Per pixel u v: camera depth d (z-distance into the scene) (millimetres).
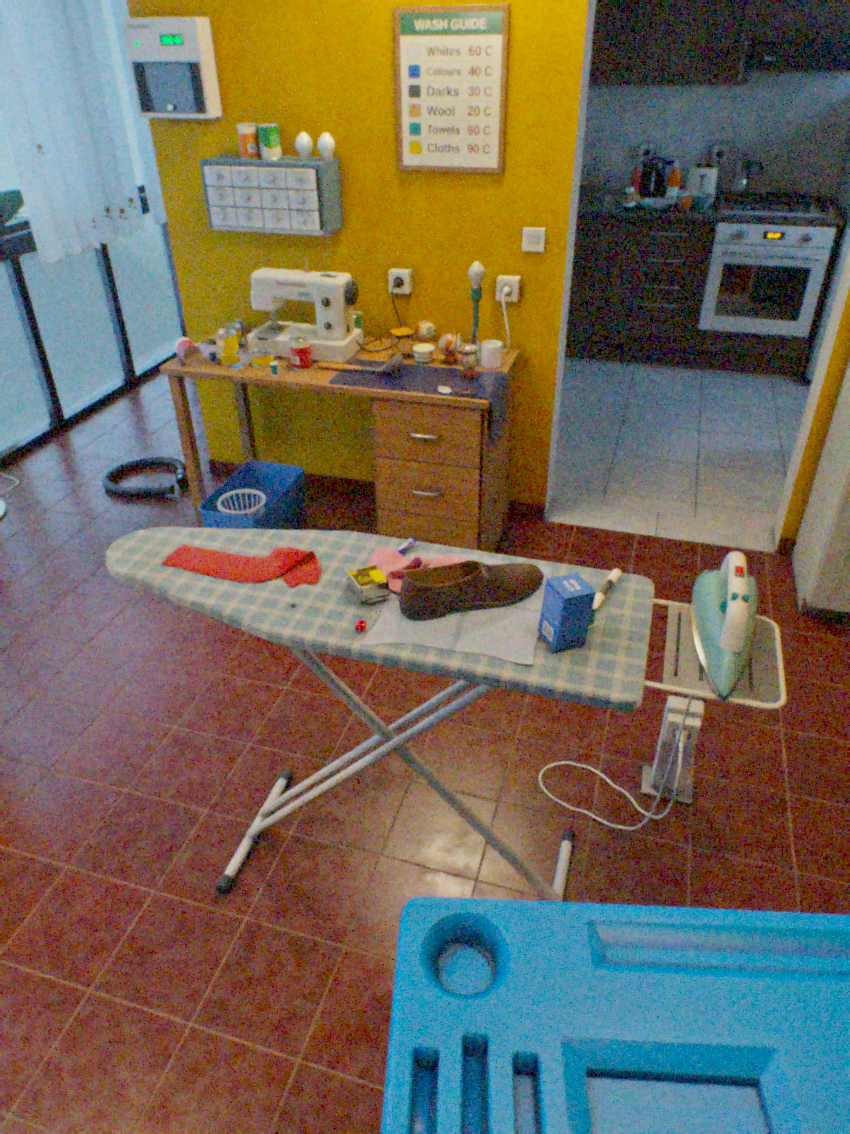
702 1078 966
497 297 2948
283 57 2769
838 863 2031
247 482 3429
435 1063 987
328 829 2135
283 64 2781
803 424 3061
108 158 4172
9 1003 1766
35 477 3849
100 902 1966
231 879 1987
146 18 2752
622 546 3274
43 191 3760
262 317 3330
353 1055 1666
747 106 4558
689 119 4672
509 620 1458
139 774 2302
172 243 3269
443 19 2558
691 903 1944
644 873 2013
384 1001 1757
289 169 2790
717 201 4677
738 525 3399
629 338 4872
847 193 4344
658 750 2152
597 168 4948
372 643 1408
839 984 1032
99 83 3999
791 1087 934
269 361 2916
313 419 3526
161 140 3052
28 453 4069
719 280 4513
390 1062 963
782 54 4022
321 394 3445
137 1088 1621
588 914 1116
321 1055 1667
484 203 2832
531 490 3397
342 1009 1744
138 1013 1744
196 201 3142
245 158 2876
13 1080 1638
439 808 2188
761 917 1109
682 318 4728
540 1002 1017
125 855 2077
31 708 2533
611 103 4743
